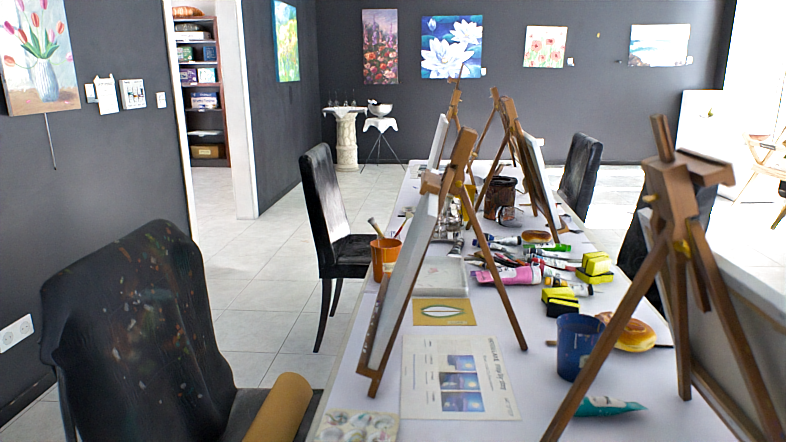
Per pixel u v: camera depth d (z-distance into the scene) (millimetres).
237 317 2912
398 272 1047
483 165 3208
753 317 629
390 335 917
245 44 4519
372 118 6952
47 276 2273
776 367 614
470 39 6880
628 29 6721
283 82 5618
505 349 1129
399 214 2161
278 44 5302
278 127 5468
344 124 6780
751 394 629
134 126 2902
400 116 7271
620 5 6652
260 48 4893
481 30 6838
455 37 6889
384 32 6948
